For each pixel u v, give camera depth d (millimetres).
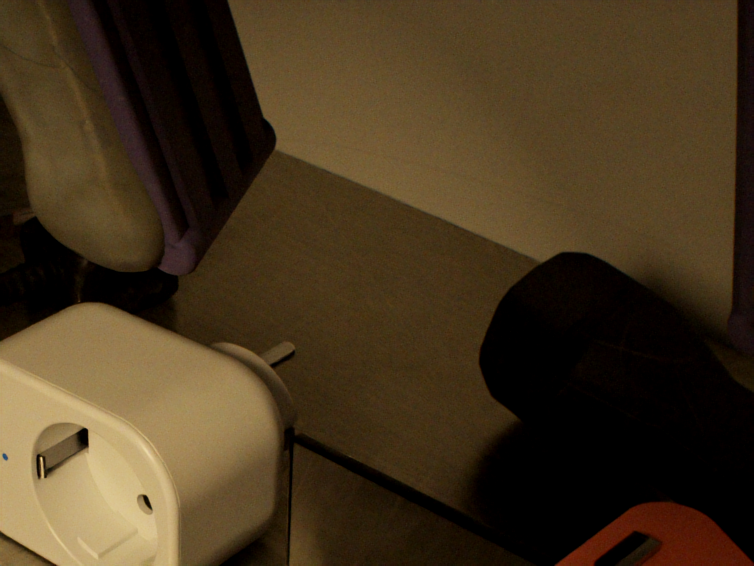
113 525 350
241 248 488
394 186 522
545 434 372
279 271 473
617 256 455
